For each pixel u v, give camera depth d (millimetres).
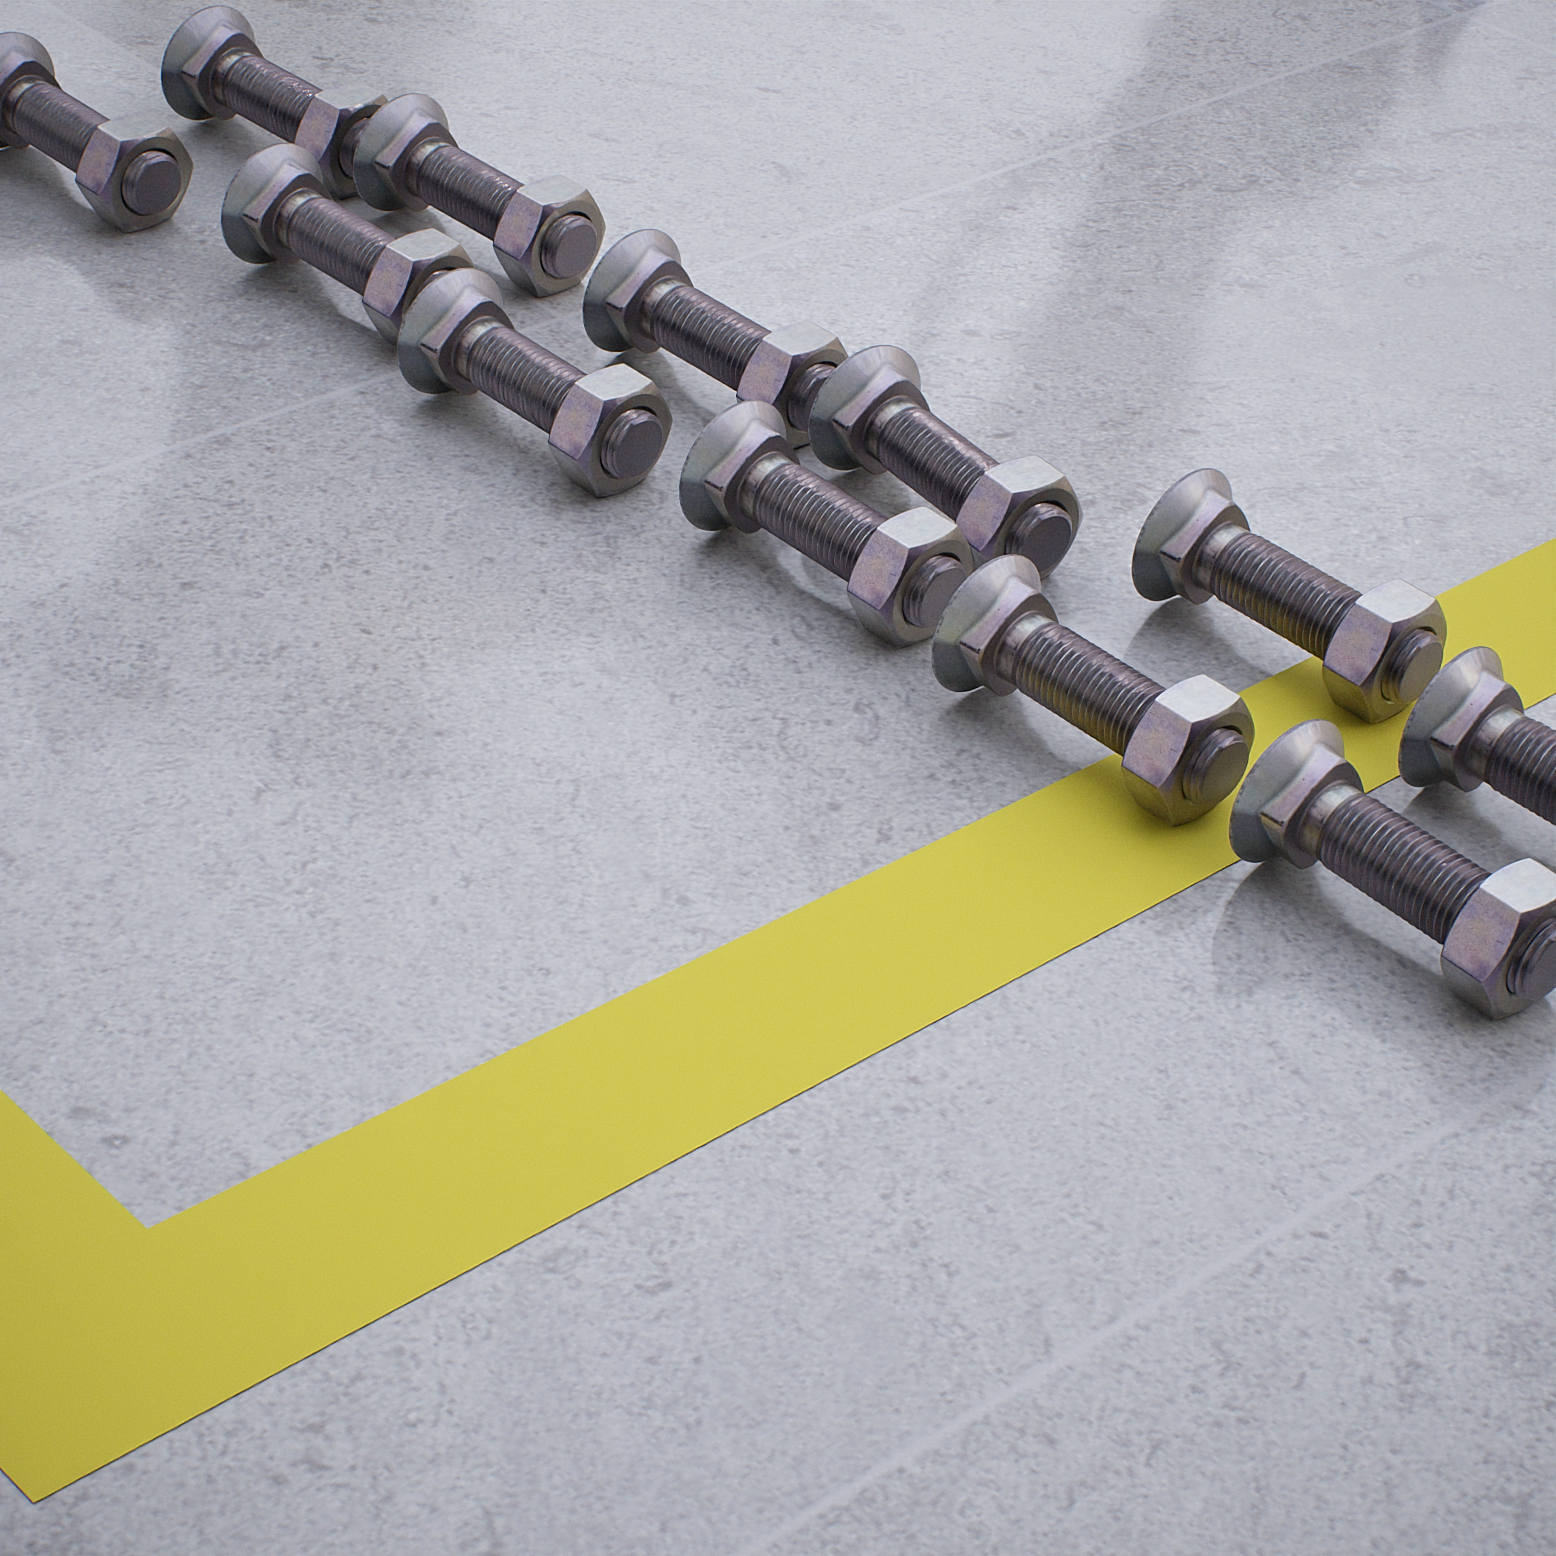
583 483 689
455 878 584
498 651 642
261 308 750
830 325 757
